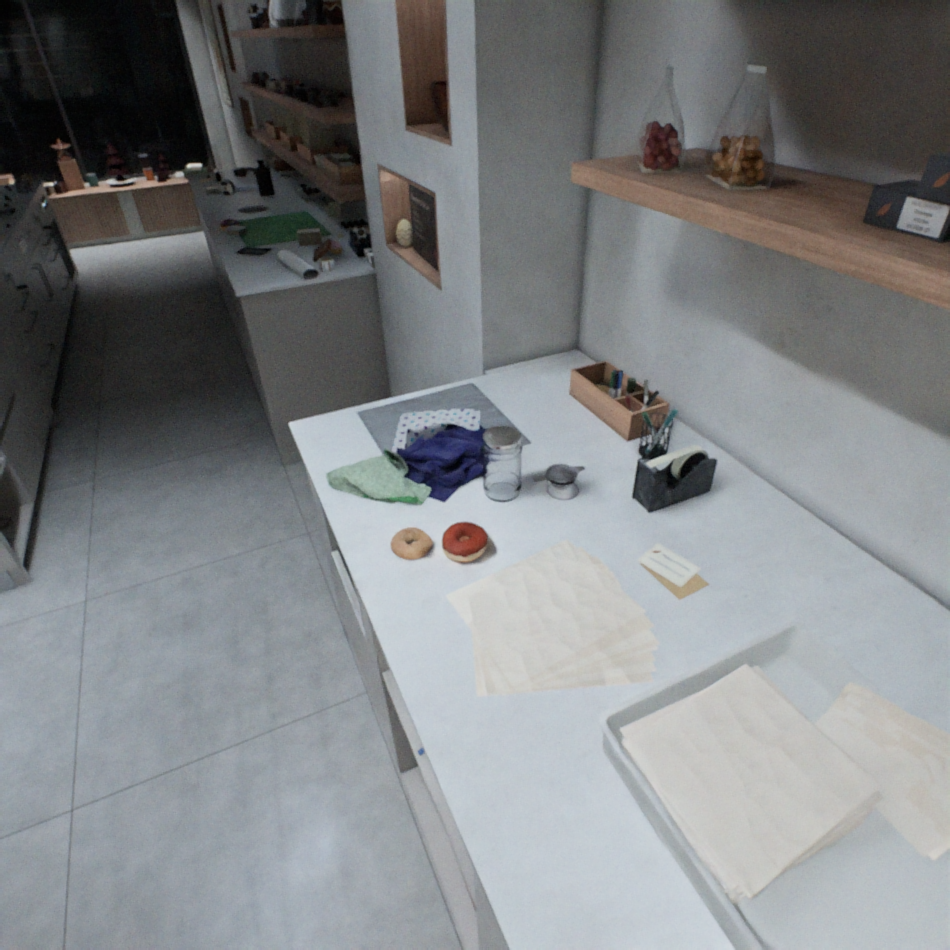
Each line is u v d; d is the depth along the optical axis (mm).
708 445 1600
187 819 1750
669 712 915
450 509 1414
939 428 1072
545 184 1725
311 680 2119
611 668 1056
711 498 1424
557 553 1282
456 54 1555
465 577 1240
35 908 1575
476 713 995
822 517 1354
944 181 742
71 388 3916
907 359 1090
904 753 832
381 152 2293
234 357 4227
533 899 780
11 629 2328
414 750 1309
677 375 1665
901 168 1012
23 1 5809
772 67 1171
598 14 1542
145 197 6546
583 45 1567
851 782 824
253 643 2252
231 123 6436
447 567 1264
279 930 1528
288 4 3224
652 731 891
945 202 757
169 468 3169
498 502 1431
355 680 2115
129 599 2440
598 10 1537
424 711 1000
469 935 1430
